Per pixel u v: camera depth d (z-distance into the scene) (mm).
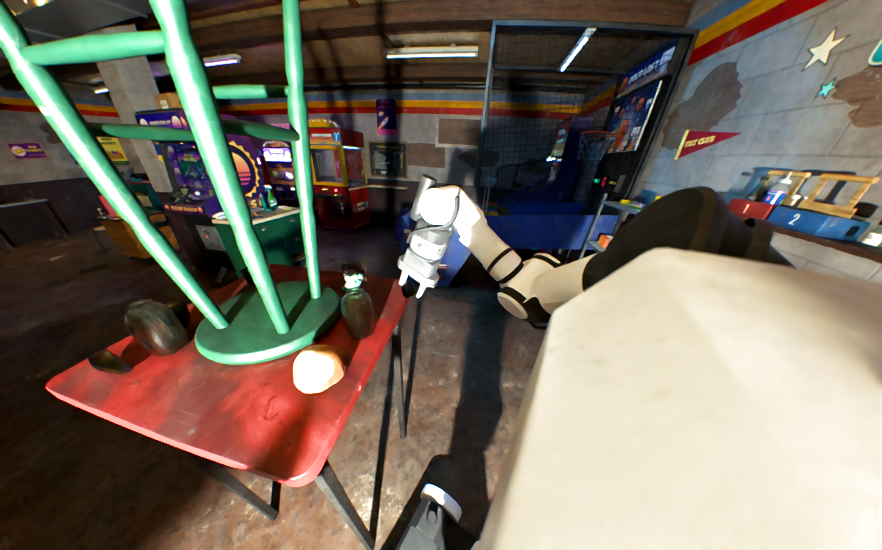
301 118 432
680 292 74
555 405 70
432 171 4648
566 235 2254
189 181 2321
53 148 3767
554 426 64
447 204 412
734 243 142
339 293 709
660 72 1510
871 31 640
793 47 882
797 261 849
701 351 52
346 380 434
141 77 1978
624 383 60
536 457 59
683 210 159
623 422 52
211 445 316
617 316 87
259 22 2104
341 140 3856
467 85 3720
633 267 110
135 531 849
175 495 978
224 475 695
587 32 1521
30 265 2862
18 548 730
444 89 3894
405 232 2609
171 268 392
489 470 1180
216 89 411
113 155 4616
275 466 302
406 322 2254
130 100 1944
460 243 2539
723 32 1244
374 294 715
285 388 410
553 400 73
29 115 3407
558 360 89
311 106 4457
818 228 683
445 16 1845
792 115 893
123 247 2995
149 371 415
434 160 4532
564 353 90
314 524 950
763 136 1016
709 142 1323
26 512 824
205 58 2886
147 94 2051
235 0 1807
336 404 390
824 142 778
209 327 493
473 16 1810
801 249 839
